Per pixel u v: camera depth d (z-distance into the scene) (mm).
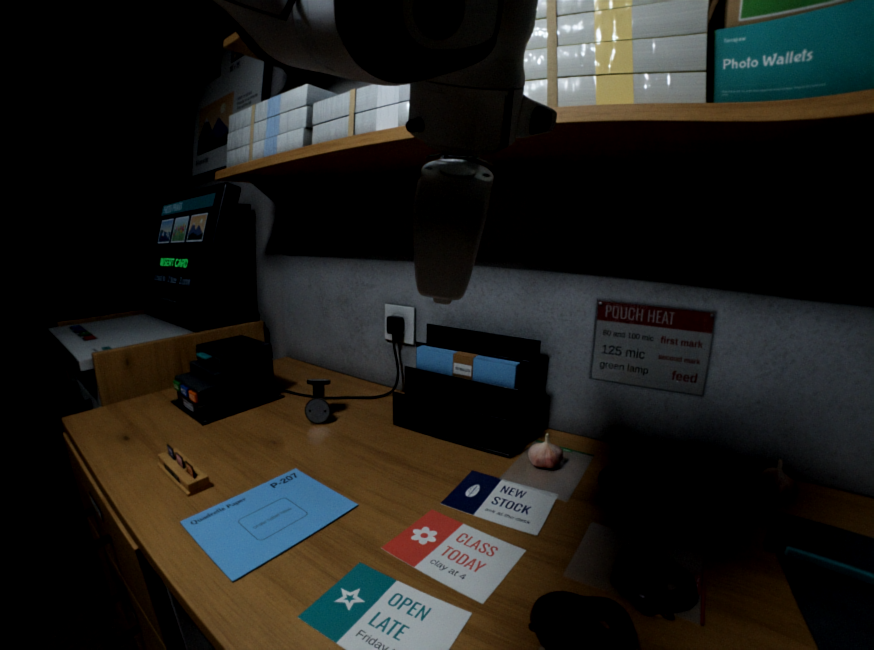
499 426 649
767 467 550
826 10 310
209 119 1255
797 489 500
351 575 384
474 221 269
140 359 860
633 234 641
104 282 3139
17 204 2743
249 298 1195
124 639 533
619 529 461
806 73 325
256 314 1185
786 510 456
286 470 582
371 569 396
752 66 346
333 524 469
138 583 445
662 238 616
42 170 2848
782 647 282
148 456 561
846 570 302
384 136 579
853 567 301
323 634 304
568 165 679
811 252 490
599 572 389
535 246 739
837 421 487
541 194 716
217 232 1029
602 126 434
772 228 498
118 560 516
